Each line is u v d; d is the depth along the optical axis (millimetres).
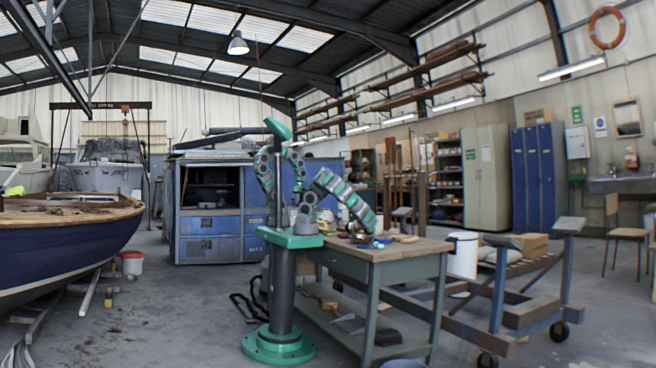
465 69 5599
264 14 8942
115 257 5599
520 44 4182
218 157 5045
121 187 10554
